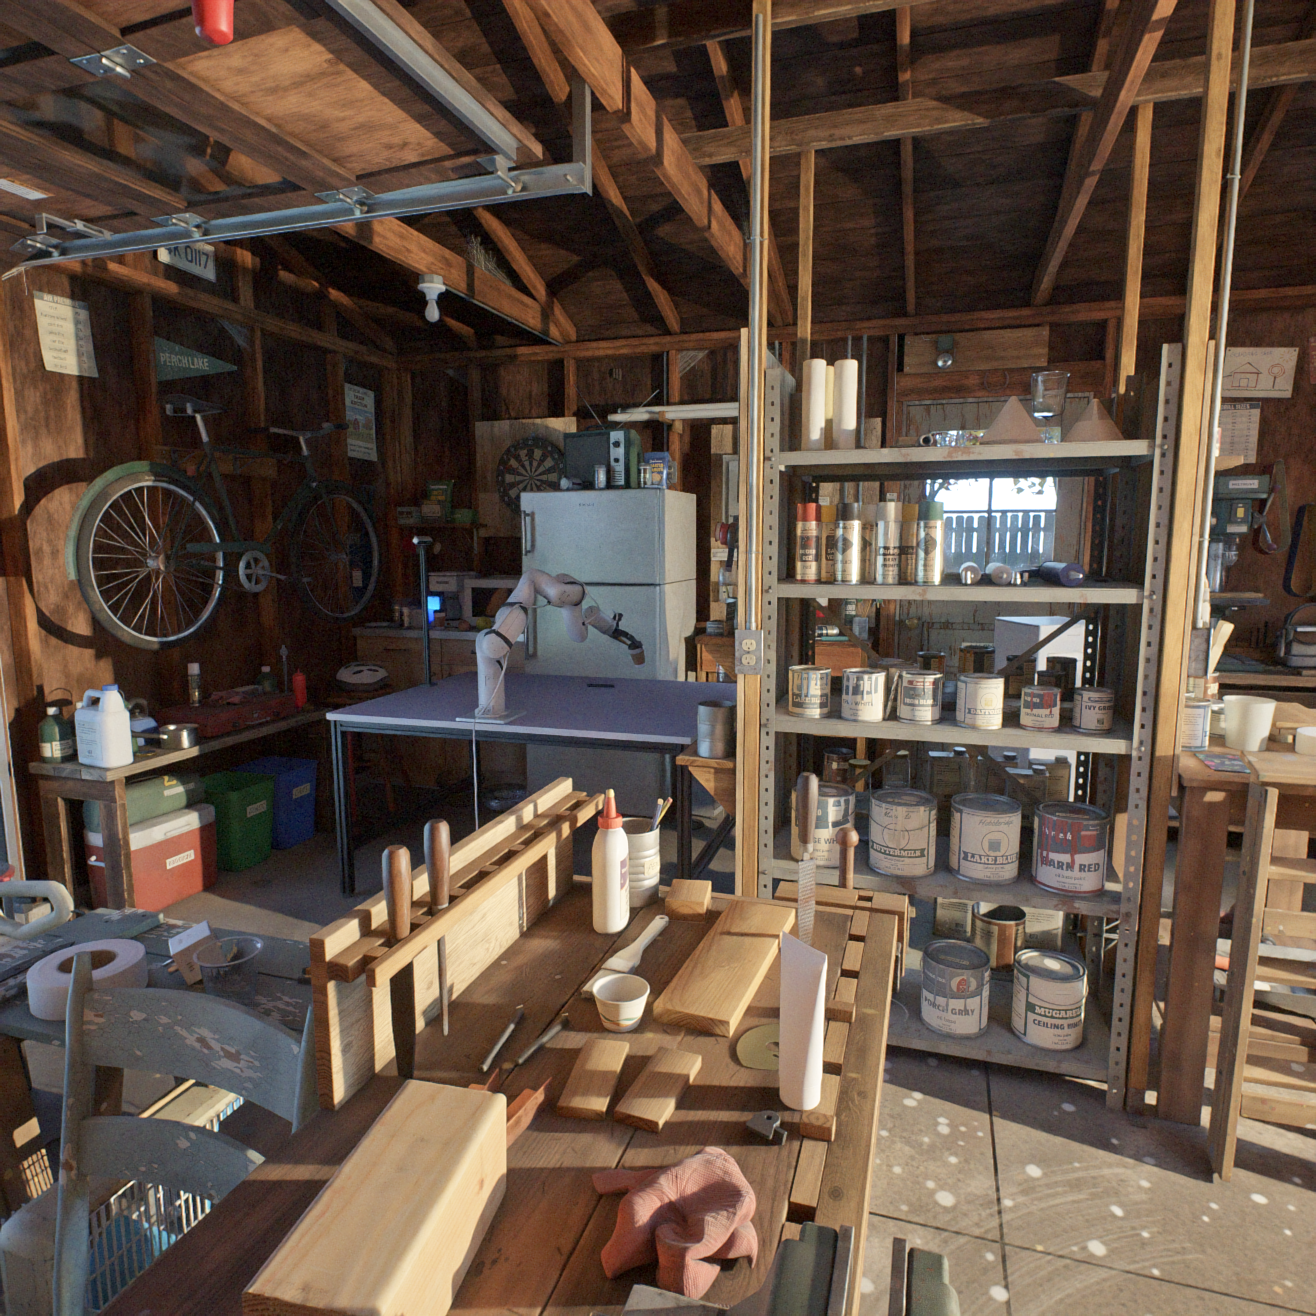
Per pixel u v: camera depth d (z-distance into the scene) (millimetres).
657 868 1267
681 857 2942
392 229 3303
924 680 2171
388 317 4962
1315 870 1844
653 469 4300
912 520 2265
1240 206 3503
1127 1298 1596
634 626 4124
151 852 3221
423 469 5298
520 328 4944
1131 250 2514
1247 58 1776
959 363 4201
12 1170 1264
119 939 1432
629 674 4164
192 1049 1021
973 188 3545
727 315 4614
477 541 5151
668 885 3500
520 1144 763
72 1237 1041
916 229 3818
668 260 4201
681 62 3080
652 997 1007
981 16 2800
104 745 3001
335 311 4703
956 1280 1636
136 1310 600
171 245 2482
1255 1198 1835
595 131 3436
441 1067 875
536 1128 784
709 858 3261
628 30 2166
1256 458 3967
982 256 3954
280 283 4359
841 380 2177
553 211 3929
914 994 2468
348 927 813
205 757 4027
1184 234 3691
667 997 970
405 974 838
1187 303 1868
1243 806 2062
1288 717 2317
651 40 2152
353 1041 828
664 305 4426
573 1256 644
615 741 2955
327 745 4074
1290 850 2575
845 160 3461
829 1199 698
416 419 5268
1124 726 2158
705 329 4660
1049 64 2948
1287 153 3221
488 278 4006
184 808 3449
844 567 2191
